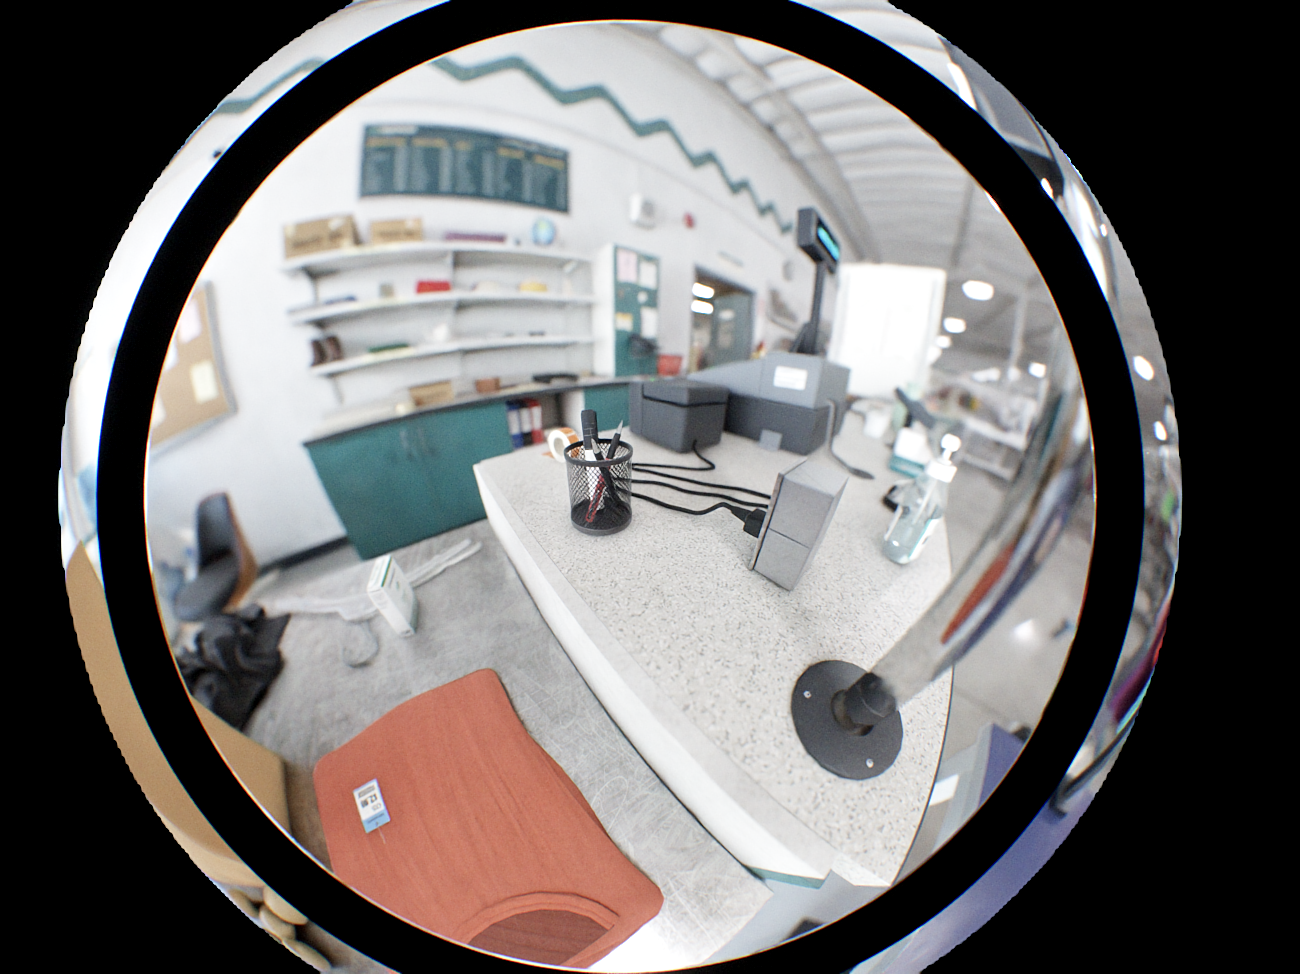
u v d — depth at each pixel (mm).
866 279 1093
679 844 146
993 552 58
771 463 530
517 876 110
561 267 1790
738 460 541
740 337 3776
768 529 237
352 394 1316
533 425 1888
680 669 180
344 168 652
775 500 222
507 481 459
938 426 3052
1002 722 421
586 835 146
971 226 2010
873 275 1052
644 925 86
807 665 171
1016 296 2992
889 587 226
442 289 1270
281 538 1242
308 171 519
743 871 118
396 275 1190
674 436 556
